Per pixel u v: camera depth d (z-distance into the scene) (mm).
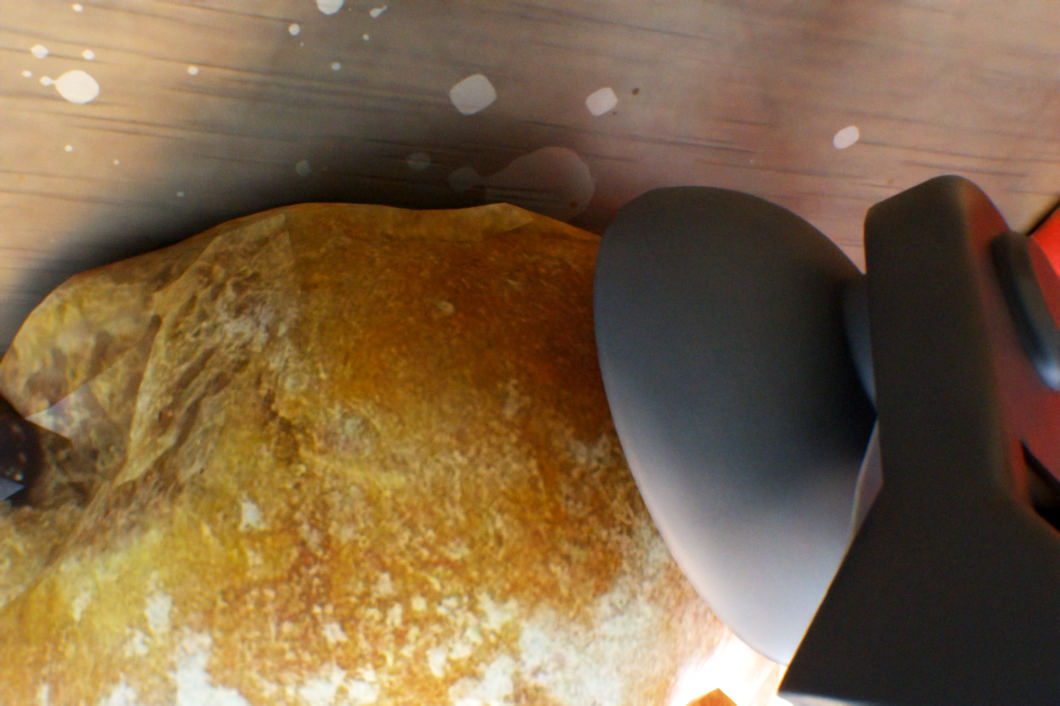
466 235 110
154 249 115
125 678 92
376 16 101
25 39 95
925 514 61
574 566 92
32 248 111
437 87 108
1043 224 144
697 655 101
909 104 125
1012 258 77
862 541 63
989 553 57
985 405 64
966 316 69
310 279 100
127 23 96
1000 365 68
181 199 111
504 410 94
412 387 93
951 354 67
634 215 86
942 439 64
